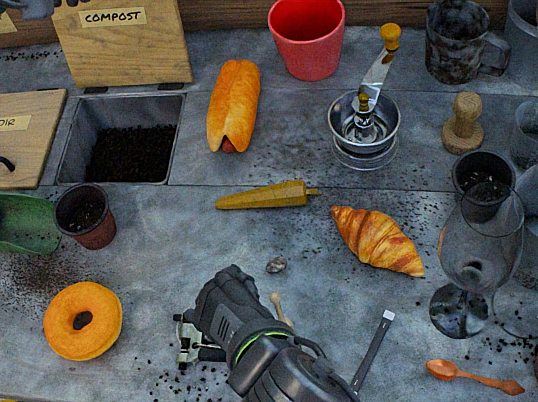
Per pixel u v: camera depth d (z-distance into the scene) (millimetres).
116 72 969
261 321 558
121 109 1015
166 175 906
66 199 855
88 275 866
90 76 984
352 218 776
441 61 828
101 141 1066
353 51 922
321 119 884
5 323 866
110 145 1042
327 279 787
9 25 1051
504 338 706
